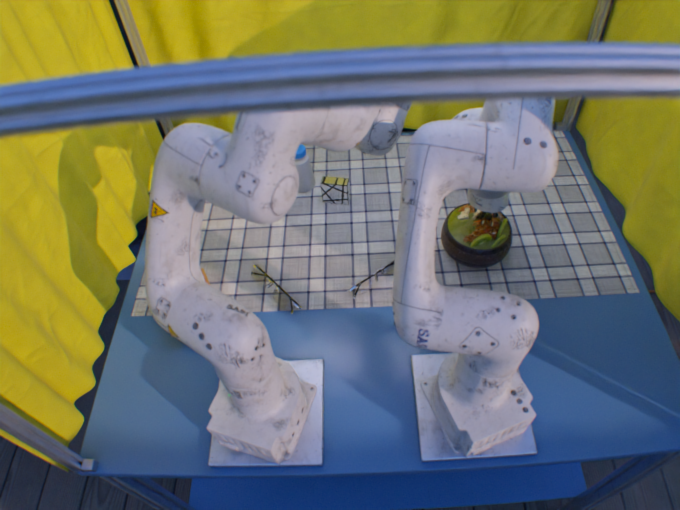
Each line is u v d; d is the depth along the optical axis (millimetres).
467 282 937
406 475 1216
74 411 774
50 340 728
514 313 549
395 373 828
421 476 1212
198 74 219
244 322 567
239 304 596
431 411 767
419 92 222
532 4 1005
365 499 1184
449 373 726
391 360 844
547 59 212
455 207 1065
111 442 772
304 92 225
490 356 572
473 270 954
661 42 819
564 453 722
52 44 758
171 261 585
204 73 219
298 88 225
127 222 1027
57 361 746
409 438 755
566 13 1005
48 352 724
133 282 984
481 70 213
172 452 759
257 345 572
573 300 897
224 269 991
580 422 751
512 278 937
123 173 1001
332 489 1204
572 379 799
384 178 1137
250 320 575
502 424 672
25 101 219
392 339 870
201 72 225
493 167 534
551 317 878
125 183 1017
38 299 710
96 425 792
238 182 474
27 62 697
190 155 500
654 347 824
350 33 1069
